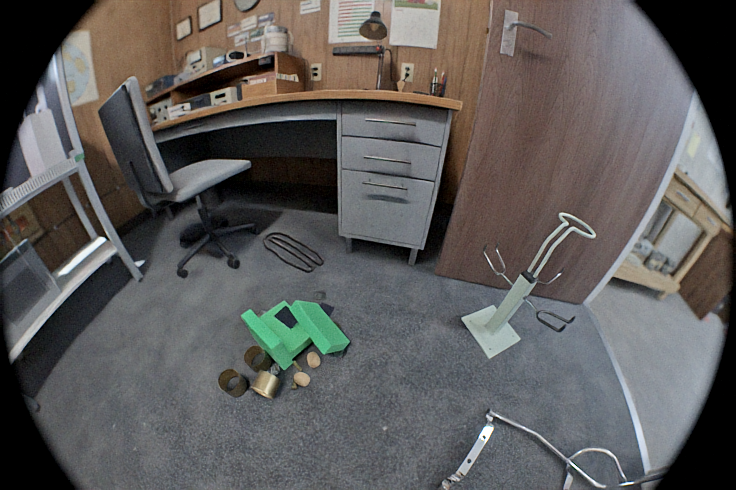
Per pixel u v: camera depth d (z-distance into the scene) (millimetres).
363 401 552
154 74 947
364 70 1043
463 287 941
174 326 662
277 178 1657
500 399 535
